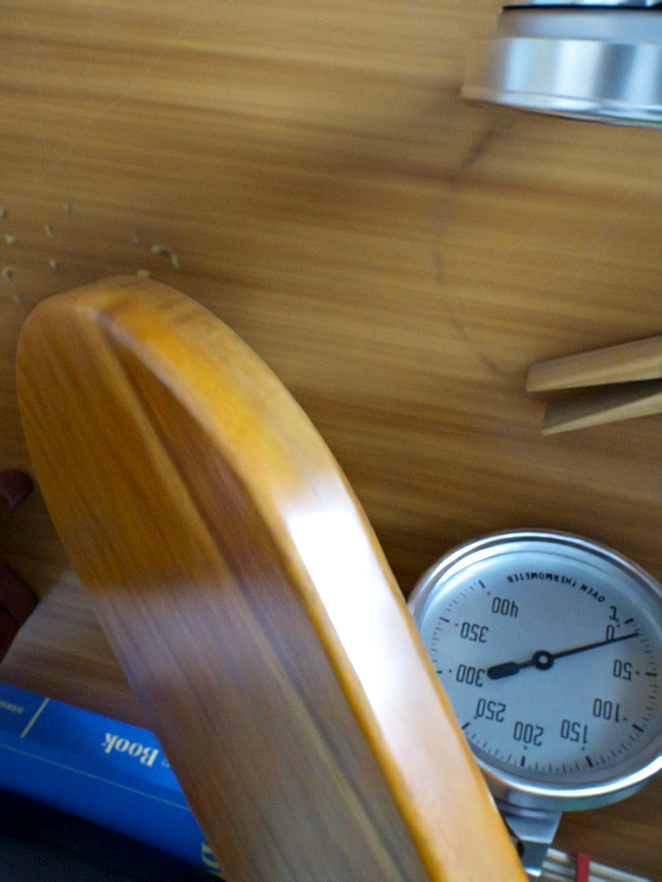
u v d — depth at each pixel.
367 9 0.169
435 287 0.196
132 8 0.181
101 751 0.311
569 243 0.182
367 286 0.200
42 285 0.225
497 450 0.214
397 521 0.235
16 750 0.318
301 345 0.213
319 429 0.226
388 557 0.243
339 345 0.210
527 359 0.199
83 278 0.221
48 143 0.203
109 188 0.205
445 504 0.227
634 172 0.171
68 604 0.293
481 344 0.200
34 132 0.202
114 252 0.214
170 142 0.194
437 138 0.178
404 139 0.180
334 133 0.183
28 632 0.308
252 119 0.187
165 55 0.184
